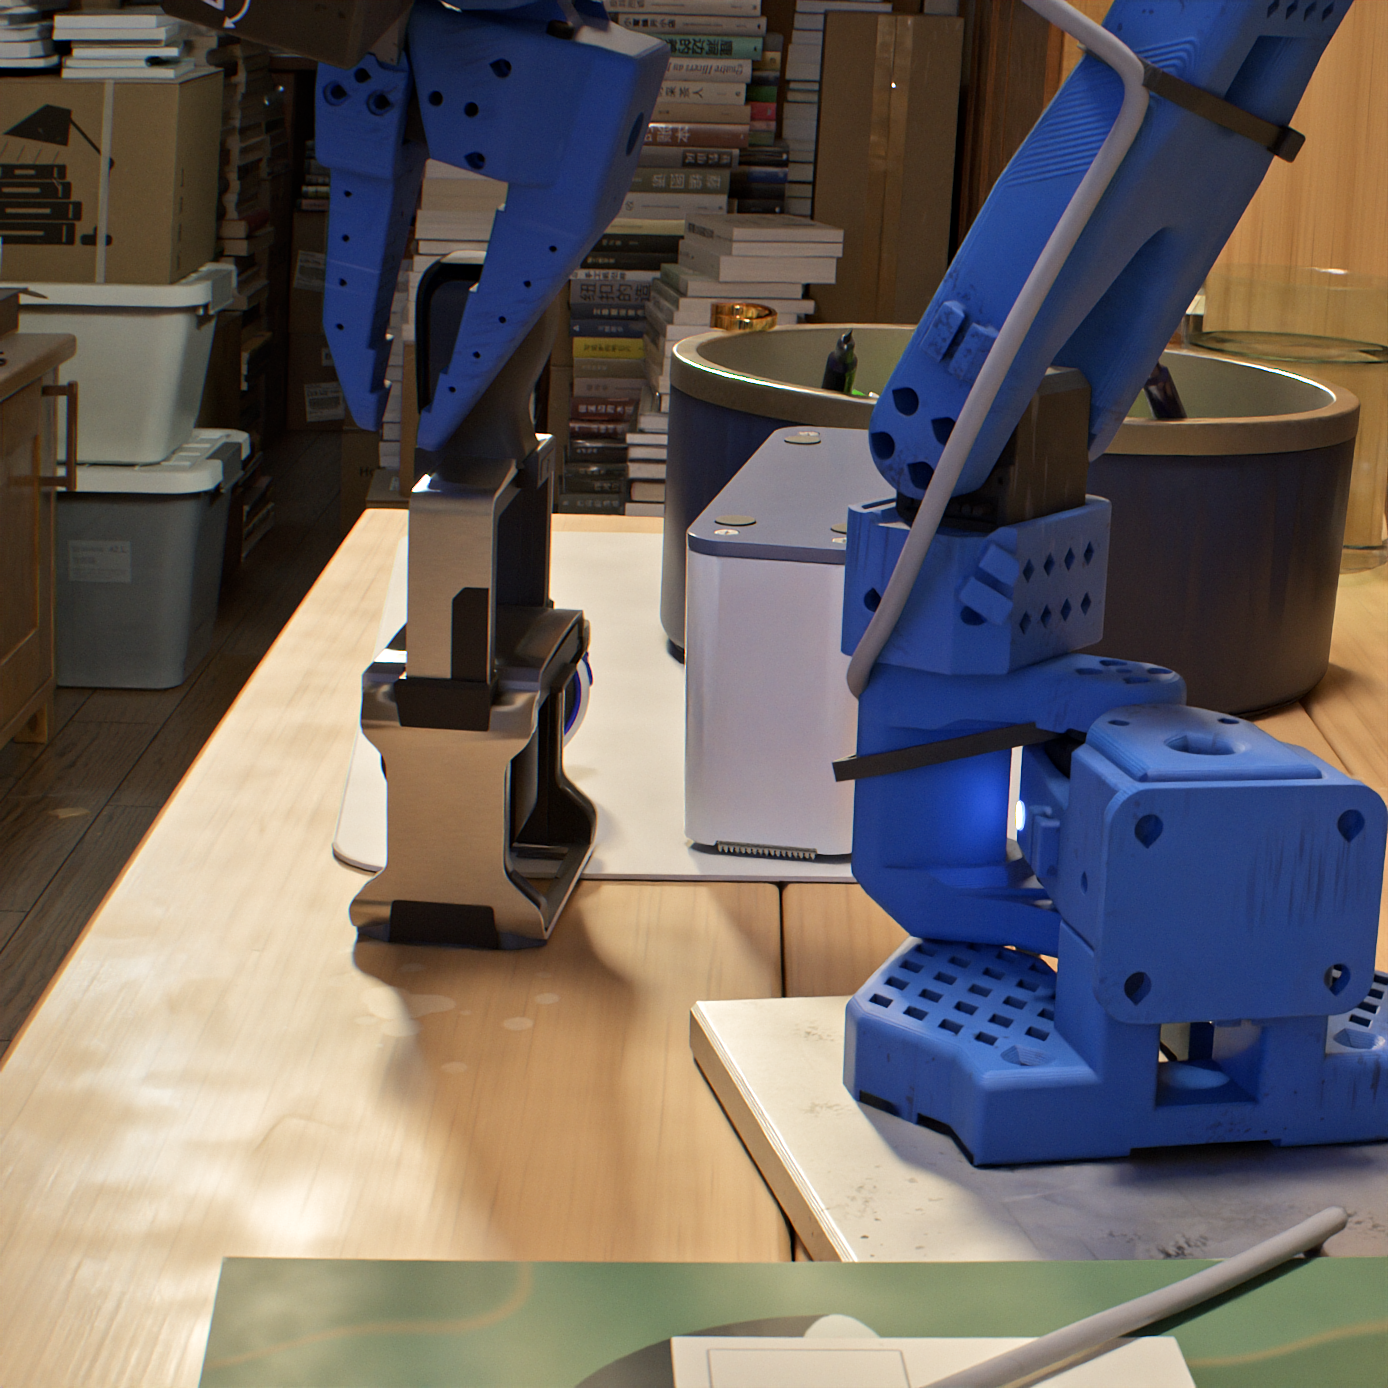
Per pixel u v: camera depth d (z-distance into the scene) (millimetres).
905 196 4234
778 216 4028
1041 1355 453
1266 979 556
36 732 3672
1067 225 545
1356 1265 506
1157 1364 462
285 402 6123
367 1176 557
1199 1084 581
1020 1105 556
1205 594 922
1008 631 594
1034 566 598
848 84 4180
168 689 3984
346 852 743
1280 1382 461
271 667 929
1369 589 1170
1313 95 1246
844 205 4225
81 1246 513
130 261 3827
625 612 1029
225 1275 462
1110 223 557
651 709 903
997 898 618
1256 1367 466
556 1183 563
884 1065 578
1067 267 559
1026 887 621
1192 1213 545
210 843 748
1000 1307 479
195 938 678
